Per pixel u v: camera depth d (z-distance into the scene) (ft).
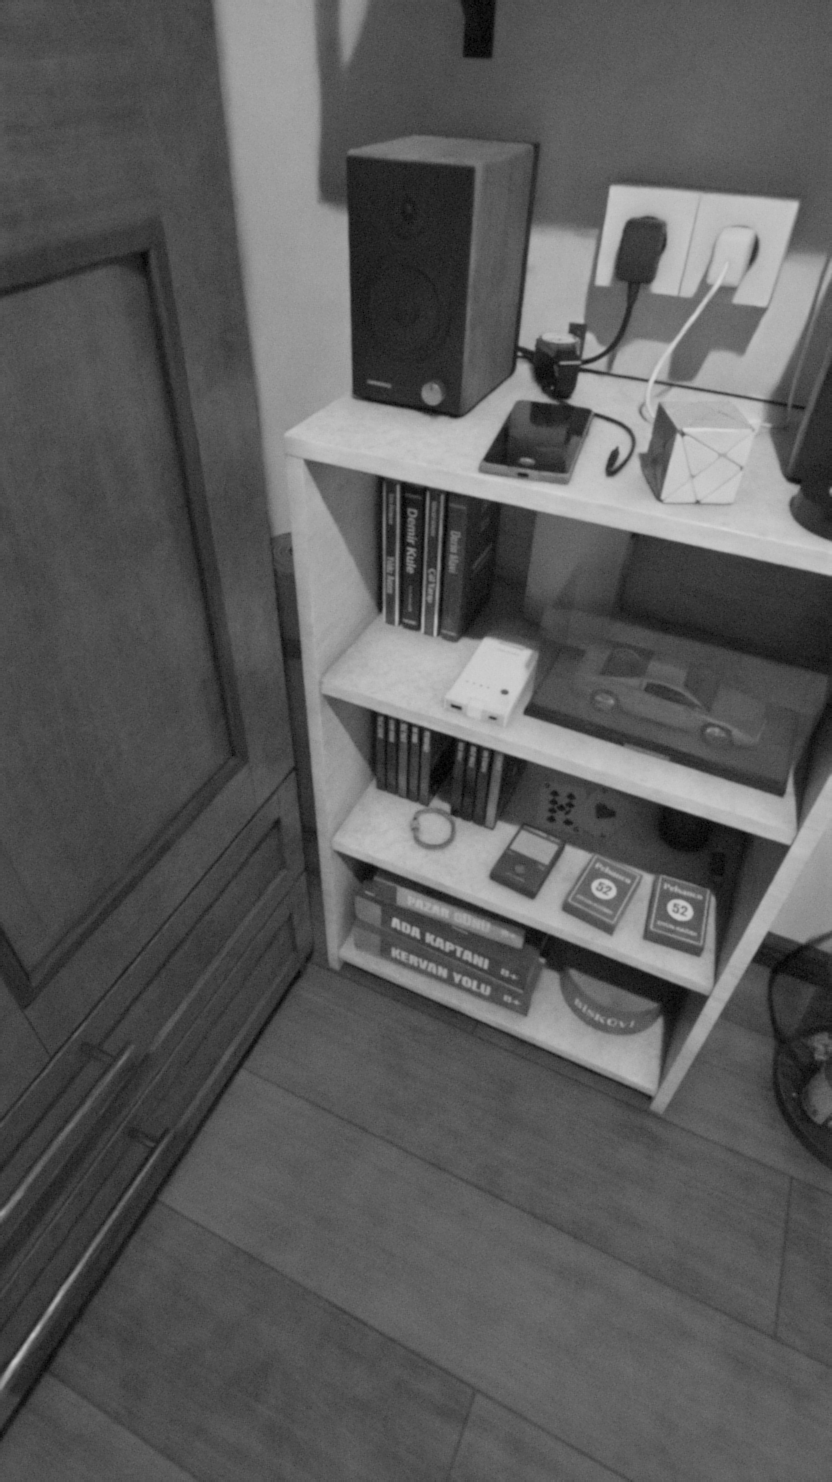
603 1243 3.223
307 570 2.517
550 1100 3.644
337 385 3.241
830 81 2.087
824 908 3.820
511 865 3.263
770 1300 3.089
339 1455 2.736
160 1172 3.078
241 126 2.789
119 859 2.215
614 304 2.625
